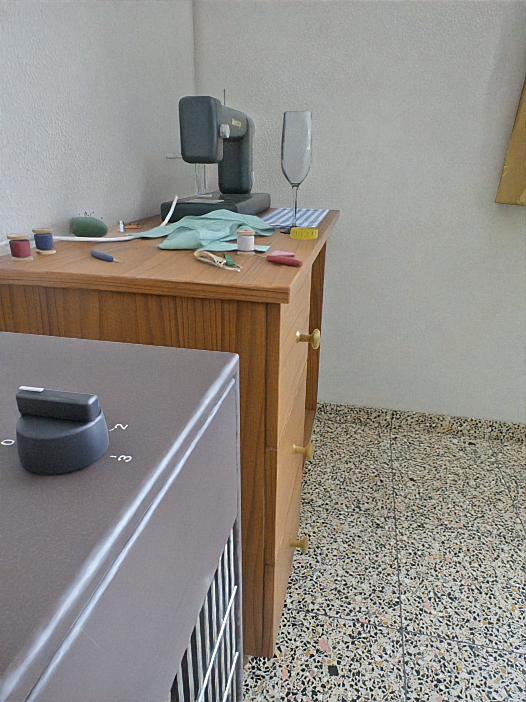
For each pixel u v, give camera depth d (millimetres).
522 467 1498
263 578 764
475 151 1338
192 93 1405
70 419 216
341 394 1703
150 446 233
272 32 1333
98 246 788
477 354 1549
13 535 178
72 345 354
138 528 202
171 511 235
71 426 212
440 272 1477
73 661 158
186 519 259
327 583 1083
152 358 333
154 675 233
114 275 603
